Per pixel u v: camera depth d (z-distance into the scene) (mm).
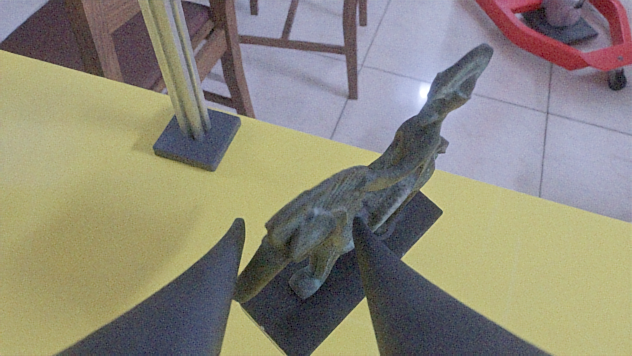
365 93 1514
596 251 379
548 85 1549
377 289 119
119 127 443
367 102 1492
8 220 386
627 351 335
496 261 373
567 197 1307
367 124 1442
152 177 412
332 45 1347
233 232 151
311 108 1474
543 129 1443
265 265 144
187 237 380
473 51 133
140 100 462
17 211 391
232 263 135
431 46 1645
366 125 1439
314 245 142
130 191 404
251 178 413
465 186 412
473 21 1726
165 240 379
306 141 437
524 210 399
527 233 387
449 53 1627
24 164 418
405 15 1738
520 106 1494
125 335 95
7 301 348
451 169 1353
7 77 478
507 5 1644
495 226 390
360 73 1564
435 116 149
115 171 415
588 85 1553
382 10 1752
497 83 1550
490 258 374
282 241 135
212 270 124
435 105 145
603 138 1427
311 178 414
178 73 353
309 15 1728
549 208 401
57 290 354
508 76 1569
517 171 1353
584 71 1590
